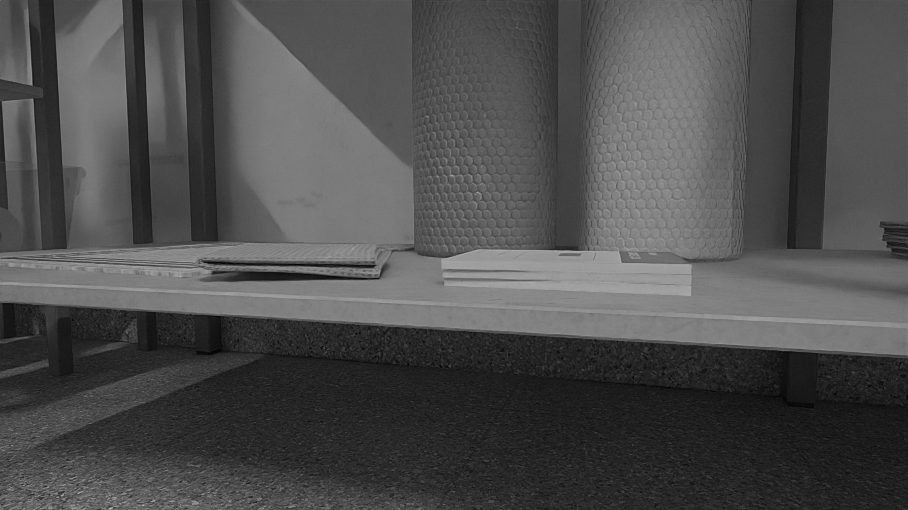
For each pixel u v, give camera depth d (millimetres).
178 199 1269
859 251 797
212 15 1207
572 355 1013
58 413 855
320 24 1133
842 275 494
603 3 663
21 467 672
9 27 1386
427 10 693
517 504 583
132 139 1208
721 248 645
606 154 668
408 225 1106
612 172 660
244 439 754
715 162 631
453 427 793
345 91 1126
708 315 307
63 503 588
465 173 694
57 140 1034
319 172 1157
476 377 1035
